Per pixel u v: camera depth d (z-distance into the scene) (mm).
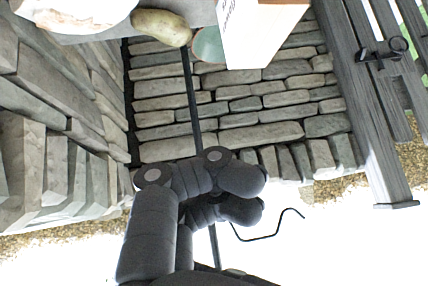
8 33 352
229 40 309
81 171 540
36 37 431
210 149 144
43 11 250
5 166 349
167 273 94
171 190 127
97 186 602
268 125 987
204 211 143
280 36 276
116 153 756
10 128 365
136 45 1065
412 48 2193
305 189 4818
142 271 90
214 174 134
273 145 955
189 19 431
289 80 1026
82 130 547
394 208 821
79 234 4371
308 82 1019
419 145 4613
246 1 247
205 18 435
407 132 900
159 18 369
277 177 931
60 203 484
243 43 277
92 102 630
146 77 1033
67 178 486
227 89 1013
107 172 683
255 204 139
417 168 4519
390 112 919
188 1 393
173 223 114
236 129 982
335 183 4501
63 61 513
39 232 4308
